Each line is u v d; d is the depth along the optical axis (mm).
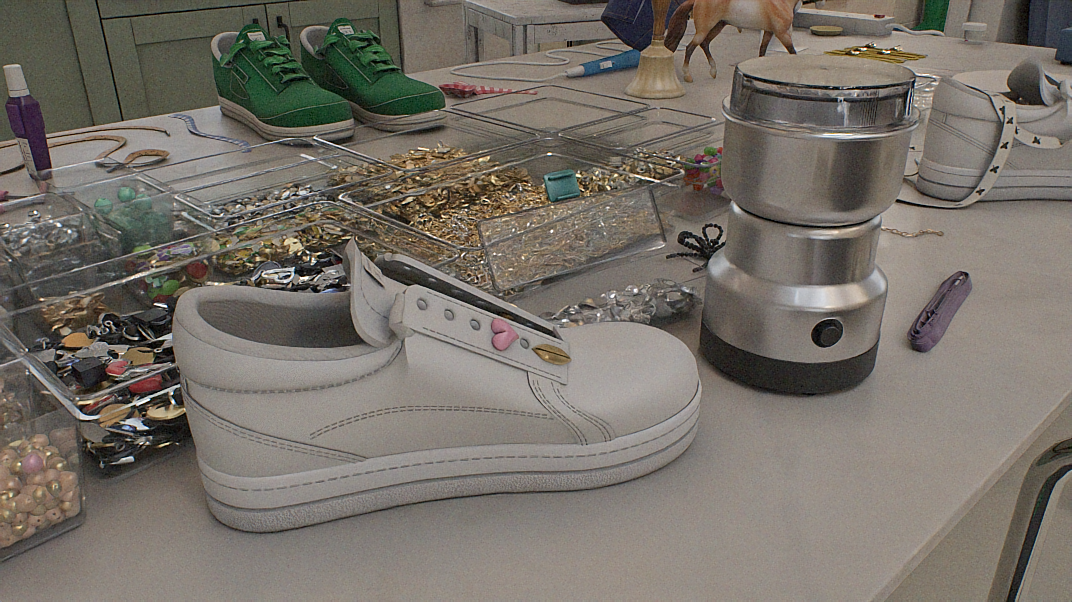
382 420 353
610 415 373
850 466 404
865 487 390
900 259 628
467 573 343
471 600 330
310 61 1064
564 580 339
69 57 2136
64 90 2151
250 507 357
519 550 354
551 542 358
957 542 1445
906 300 566
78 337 490
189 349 329
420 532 365
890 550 352
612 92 1156
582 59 1384
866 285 446
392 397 346
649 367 385
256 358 328
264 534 364
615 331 407
